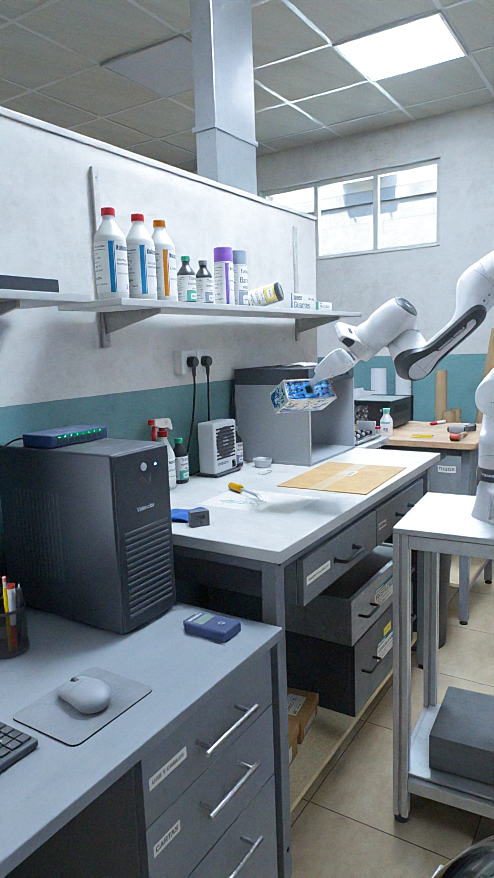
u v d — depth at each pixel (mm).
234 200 2369
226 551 1429
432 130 4622
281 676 1451
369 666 2081
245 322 2478
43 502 1386
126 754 938
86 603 1357
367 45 3441
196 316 2203
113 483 1263
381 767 1962
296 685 2101
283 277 2720
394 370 5050
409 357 1550
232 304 2086
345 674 1990
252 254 2496
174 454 2037
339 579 2148
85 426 1494
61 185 1669
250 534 1478
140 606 1341
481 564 3137
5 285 1282
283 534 1469
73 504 1332
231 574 1622
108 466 1257
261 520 1592
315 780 1914
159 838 1042
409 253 4846
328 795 1849
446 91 4159
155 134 4787
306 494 1847
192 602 2270
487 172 4462
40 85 3832
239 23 2512
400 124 4740
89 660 1226
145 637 1315
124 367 1908
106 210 1624
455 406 4828
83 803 861
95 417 1816
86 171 1740
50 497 1370
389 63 3676
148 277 1715
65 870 1149
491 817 1601
